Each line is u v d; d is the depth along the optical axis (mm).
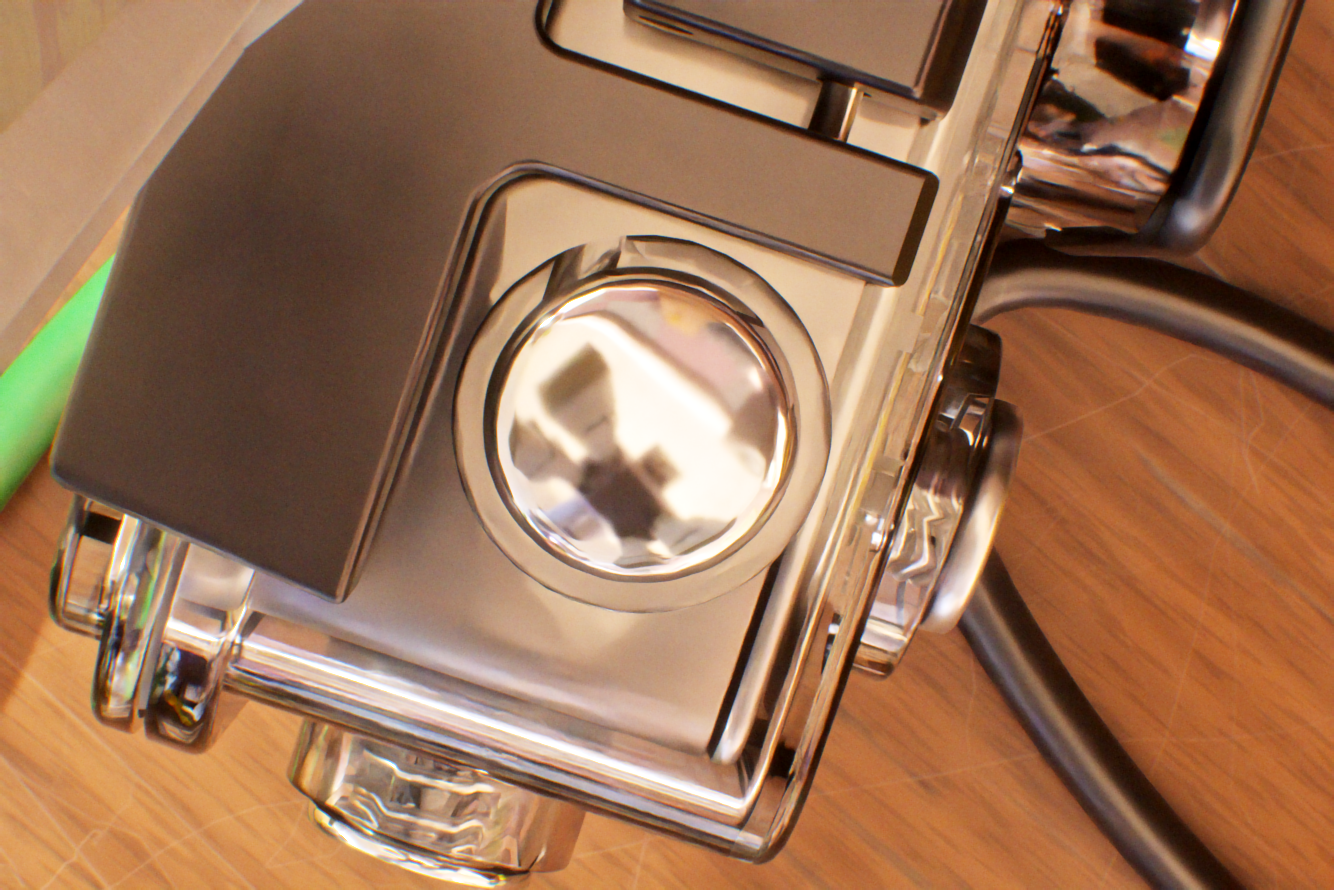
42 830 198
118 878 198
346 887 198
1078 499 197
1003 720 198
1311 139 196
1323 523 198
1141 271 193
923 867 198
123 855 198
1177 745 198
